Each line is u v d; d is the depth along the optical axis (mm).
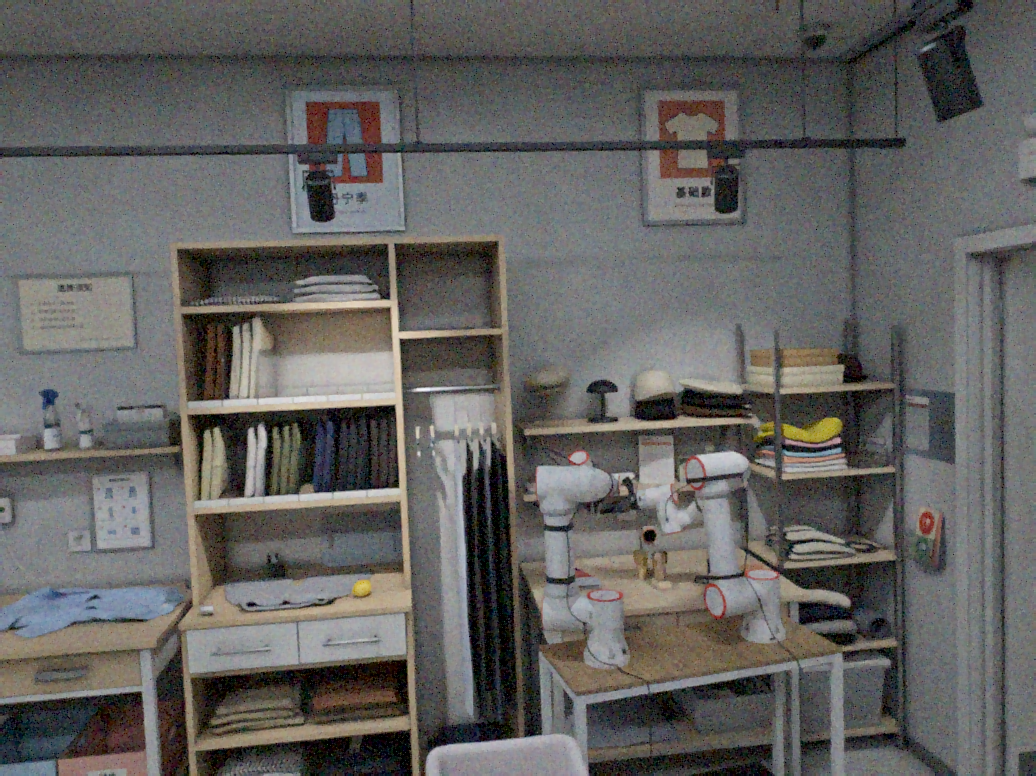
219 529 3330
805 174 3659
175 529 3391
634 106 3542
